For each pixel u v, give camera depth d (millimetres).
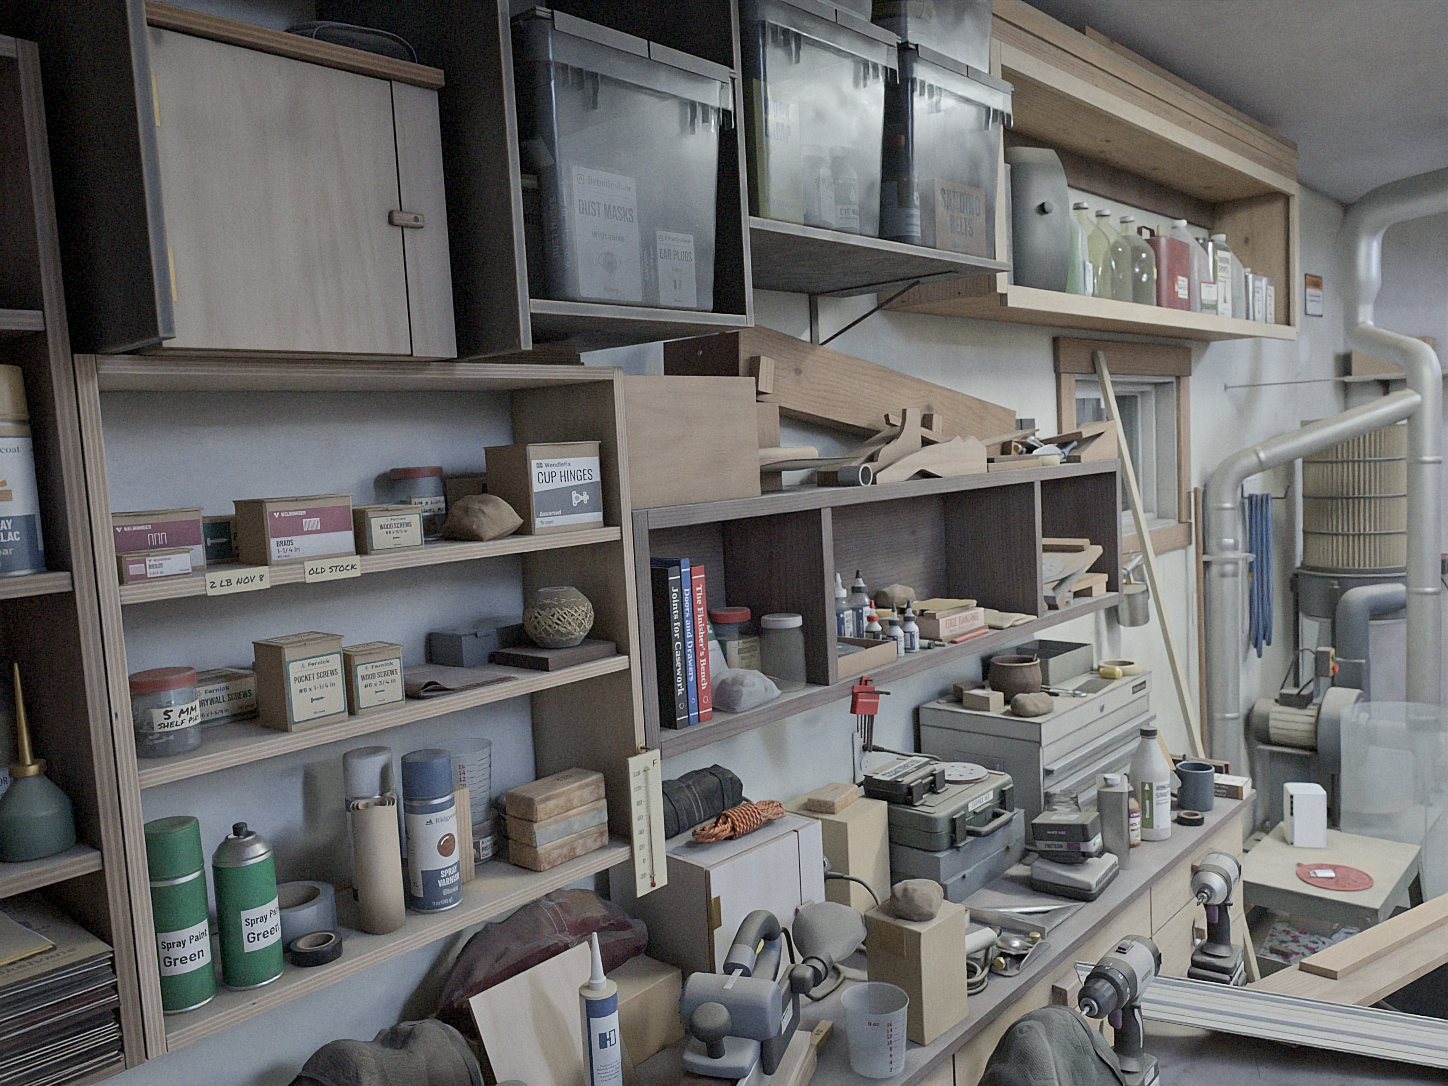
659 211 1656
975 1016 1747
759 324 2197
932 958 1674
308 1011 1526
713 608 2107
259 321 1144
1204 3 2695
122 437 1328
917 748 2662
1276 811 4400
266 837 1471
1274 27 2887
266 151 1146
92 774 1094
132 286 1010
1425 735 3844
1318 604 4505
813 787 2361
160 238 981
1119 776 2301
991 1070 1254
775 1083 1510
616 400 1587
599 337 1602
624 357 1933
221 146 1112
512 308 1279
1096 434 2836
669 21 1604
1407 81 3423
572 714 1724
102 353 1086
